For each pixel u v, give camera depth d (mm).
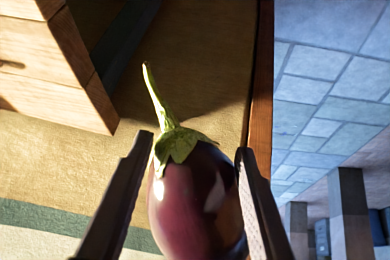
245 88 576
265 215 115
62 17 250
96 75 347
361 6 1036
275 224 111
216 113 522
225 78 588
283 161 2446
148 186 158
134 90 531
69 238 327
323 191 3204
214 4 783
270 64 633
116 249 80
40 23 231
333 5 1054
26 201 349
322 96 1552
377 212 3936
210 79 580
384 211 3903
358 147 2068
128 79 548
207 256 141
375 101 1546
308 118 1766
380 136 1890
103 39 485
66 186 376
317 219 5046
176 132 170
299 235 3378
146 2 585
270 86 585
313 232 6425
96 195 376
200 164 156
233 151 469
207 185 149
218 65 612
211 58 624
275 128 1923
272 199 128
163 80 560
